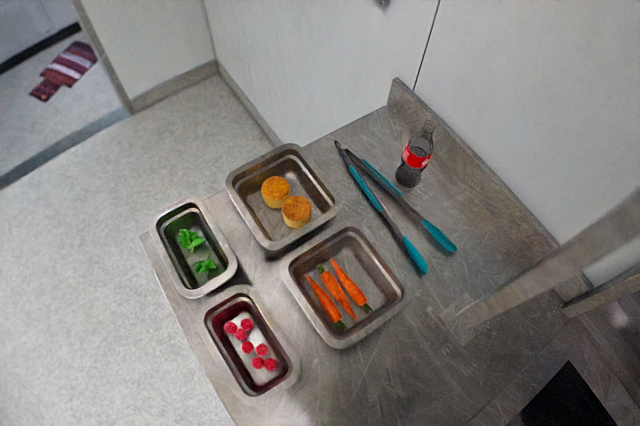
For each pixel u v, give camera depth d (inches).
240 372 21.09
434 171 29.78
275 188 26.88
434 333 23.67
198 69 80.79
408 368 22.58
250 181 27.36
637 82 13.91
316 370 22.47
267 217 27.45
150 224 24.17
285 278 22.72
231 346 22.79
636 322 18.54
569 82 17.33
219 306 22.14
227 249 23.51
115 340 55.88
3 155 73.42
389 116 32.42
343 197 28.43
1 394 49.26
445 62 24.88
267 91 62.31
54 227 65.18
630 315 18.83
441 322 24.03
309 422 20.90
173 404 51.69
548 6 16.02
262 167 27.30
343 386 22.01
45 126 77.51
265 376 22.16
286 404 21.40
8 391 49.70
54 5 83.22
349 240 25.57
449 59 24.39
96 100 81.27
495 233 27.25
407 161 26.14
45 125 77.66
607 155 17.28
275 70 54.09
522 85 20.24
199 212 25.58
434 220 27.68
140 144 74.95
